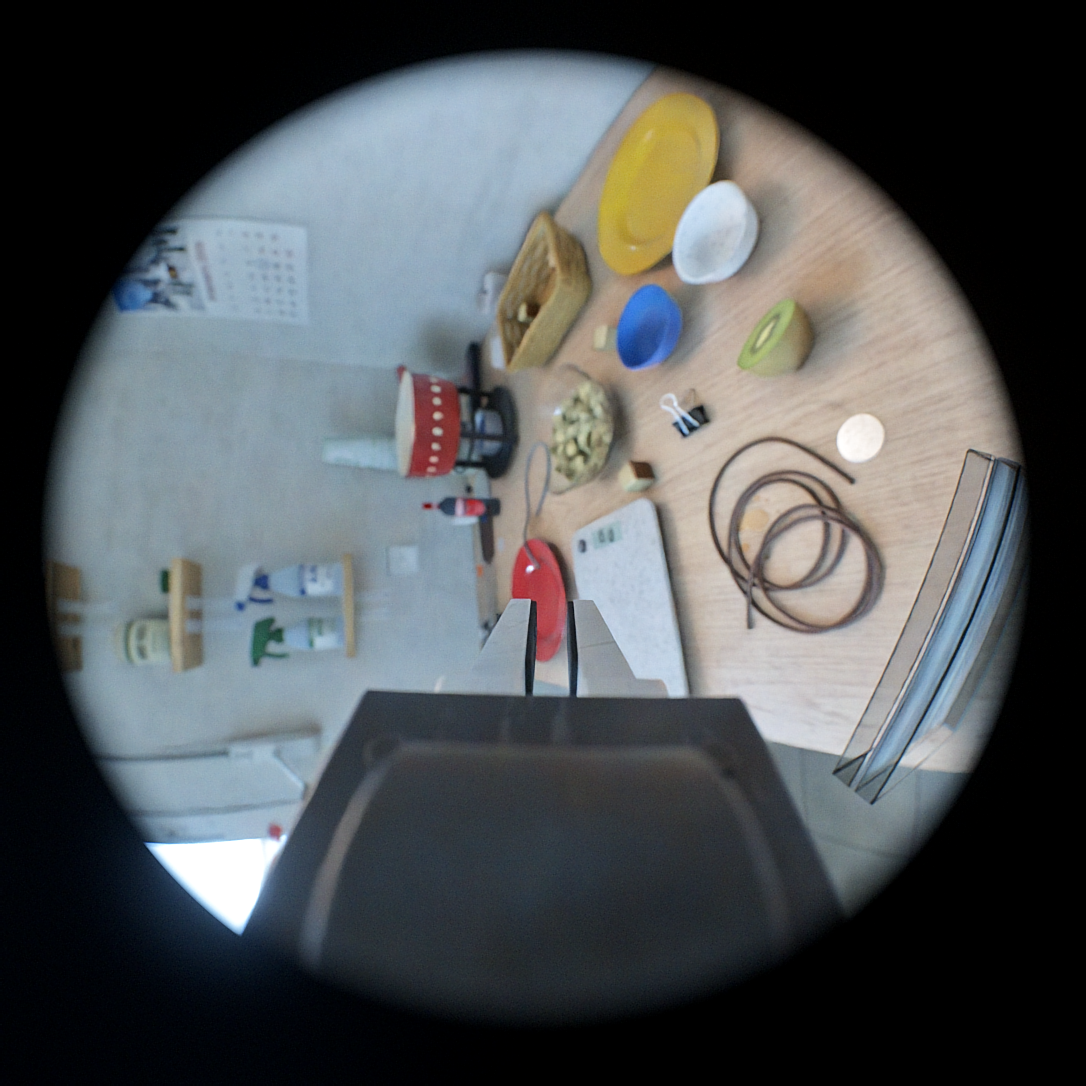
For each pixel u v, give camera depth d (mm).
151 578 776
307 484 938
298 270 703
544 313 555
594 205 540
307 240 644
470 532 1081
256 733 811
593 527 532
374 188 573
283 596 880
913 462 237
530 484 742
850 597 275
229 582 839
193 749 754
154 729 729
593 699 74
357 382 1025
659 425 447
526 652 118
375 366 1051
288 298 767
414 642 978
